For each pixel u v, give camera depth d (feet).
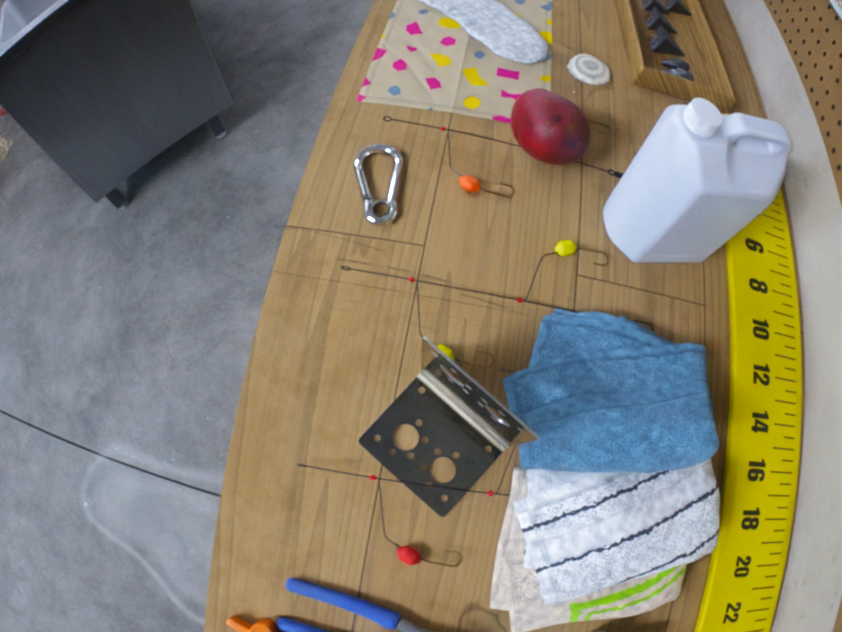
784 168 1.047
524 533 1.180
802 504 1.325
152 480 4.127
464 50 1.757
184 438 4.240
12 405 4.223
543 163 1.629
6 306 4.512
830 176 1.340
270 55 5.396
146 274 4.628
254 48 5.439
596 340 1.376
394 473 1.366
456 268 1.523
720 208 1.149
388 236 1.545
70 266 4.645
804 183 1.527
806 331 1.499
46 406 4.245
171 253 4.688
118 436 4.213
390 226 1.554
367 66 1.731
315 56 5.380
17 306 4.515
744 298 1.494
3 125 5.288
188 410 4.305
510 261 1.534
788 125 1.610
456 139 1.644
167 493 4.105
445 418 1.406
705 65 1.808
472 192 1.591
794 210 1.613
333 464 1.374
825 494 1.210
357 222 1.555
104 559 3.892
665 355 1.346
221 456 4.214
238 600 1.262
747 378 1.424
